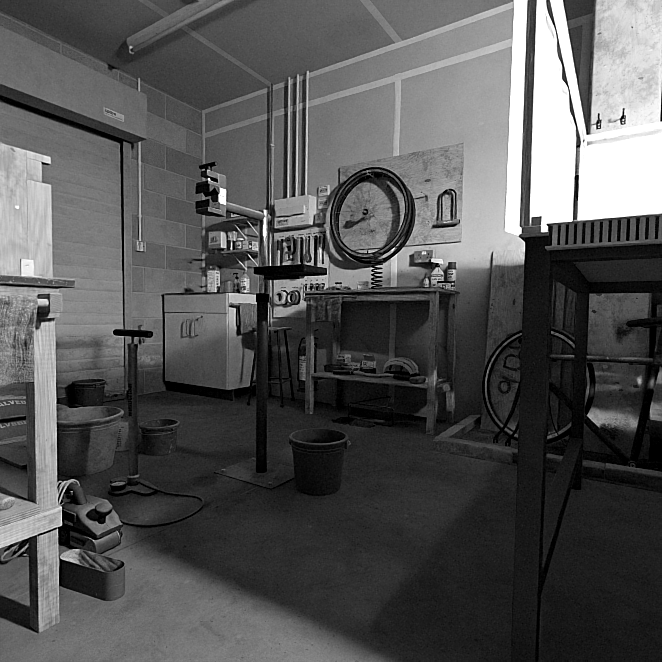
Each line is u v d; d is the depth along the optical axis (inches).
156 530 59.00
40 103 117.96
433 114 123.47
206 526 60.31
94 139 138.45
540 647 39.05
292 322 152.72
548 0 107.16
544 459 33.58
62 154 130.83
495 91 114.40
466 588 47.38
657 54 85.42
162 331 162.45
